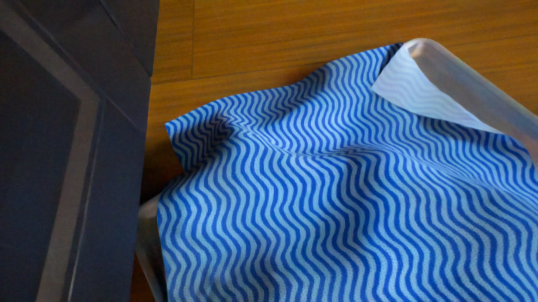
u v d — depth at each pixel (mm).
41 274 134
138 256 307
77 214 152
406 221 252
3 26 129
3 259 113
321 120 367
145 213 335
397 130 363
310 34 446
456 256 236
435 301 230
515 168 330
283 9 474
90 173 164
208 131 376
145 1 268
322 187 281
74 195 154
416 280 234
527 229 235
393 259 237
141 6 258
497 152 339
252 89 412
